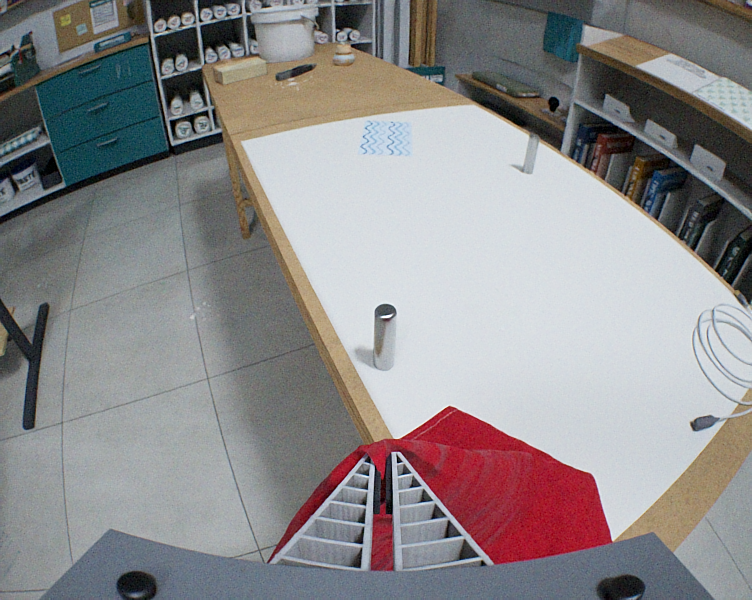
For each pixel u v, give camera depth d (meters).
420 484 0.115
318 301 0.427
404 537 0.092
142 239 1.877
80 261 1.770
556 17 1.800
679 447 0.287
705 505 0.241
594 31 1.456
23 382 1.231
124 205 2.136
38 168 2.459
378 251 0.484
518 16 2.169
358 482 0.122
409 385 0.354
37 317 1.447
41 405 1.168
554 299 0.427
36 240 1.941
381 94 0.923
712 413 0.306
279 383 1.300
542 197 0.582
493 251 0.485
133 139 2.297
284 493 1.036
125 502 0.965
